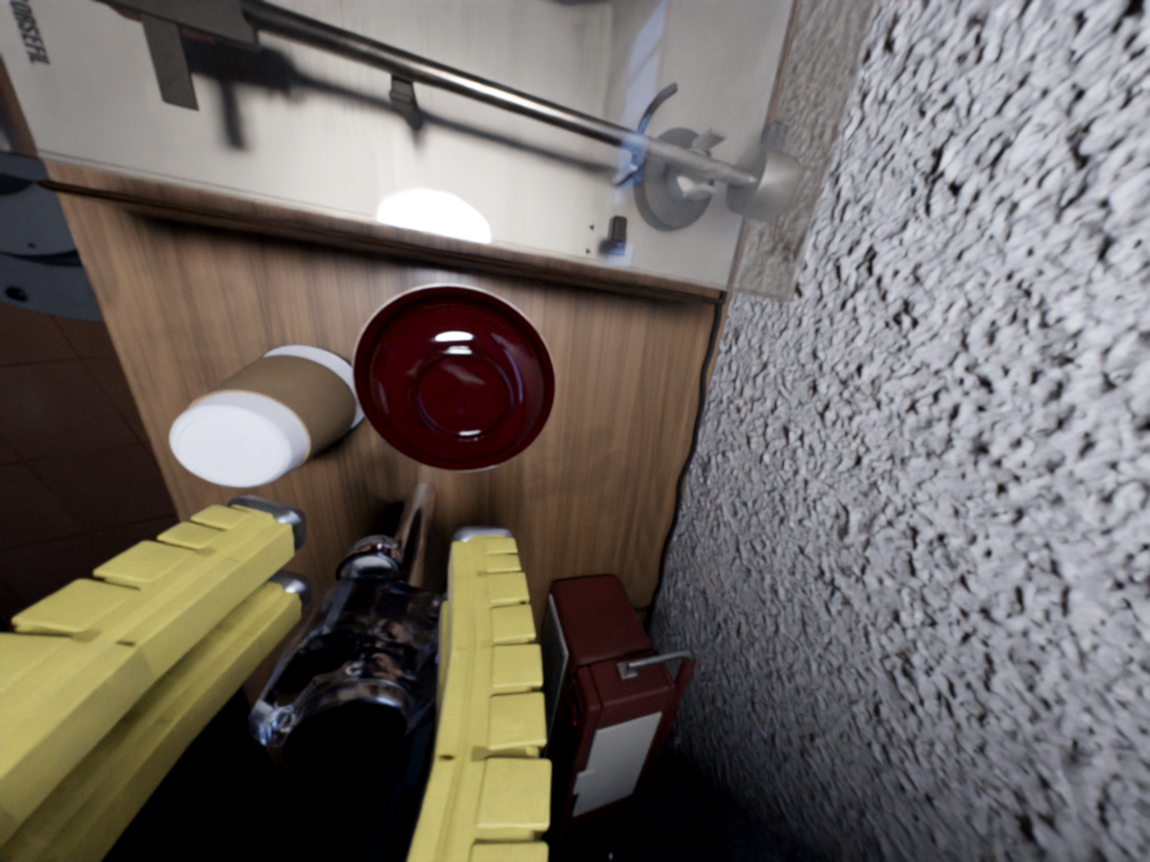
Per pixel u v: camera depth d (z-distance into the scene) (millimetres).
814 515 277
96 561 877
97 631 66
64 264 624
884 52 226
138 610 70
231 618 99
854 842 251
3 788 50
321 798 409
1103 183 149
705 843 415
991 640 183
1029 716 171
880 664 234
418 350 192
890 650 228
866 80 236
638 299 310
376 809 365
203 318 219
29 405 735
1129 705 145
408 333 190
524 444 261
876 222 232
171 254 204
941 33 199
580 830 344
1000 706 181
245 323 226
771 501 316
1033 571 169
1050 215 163
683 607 451
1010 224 175
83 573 878
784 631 305
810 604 281
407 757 307
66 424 765
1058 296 161
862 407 242
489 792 63
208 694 87
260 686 328
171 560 79
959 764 196
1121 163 145
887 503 228
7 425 735
